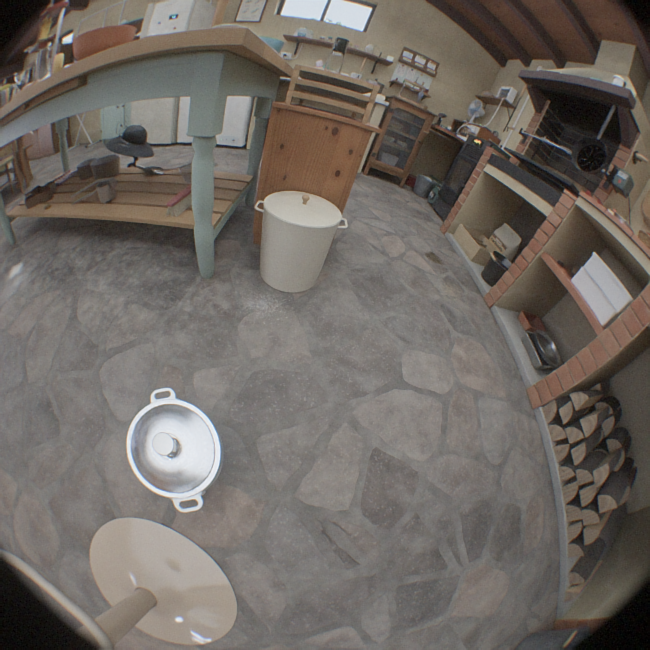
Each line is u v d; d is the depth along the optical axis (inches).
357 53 62.79
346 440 22.89
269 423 21.99
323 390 26.34
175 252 33.50
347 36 58.82
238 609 7.20
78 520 6.20
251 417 21.76
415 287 45.70
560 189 42.75
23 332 13.48
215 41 9.03
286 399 24.30
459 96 77.16
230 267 35.02
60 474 8.14
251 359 26.26
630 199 21.65
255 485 17.21
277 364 26.89
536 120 39.06
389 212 69.92
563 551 10.62
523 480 22.14
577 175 37.03
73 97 7.80
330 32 57.12
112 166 29.53
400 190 94.55
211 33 8.33
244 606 7.67
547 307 50.64
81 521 6.37
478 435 26.79
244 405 22.37
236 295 31.79
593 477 14.96
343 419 24.57
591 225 29.81
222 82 13.88
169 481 11.88
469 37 50.10
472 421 28.18
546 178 45.15
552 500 19.30
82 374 16.41
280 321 31.08
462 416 28.42
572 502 16.40
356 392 27.26
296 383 25.94
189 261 33.26
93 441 12.87
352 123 25.60
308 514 16.55
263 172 30.67
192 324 26.52
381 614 8.81
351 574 12.52
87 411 14.37
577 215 28.94
